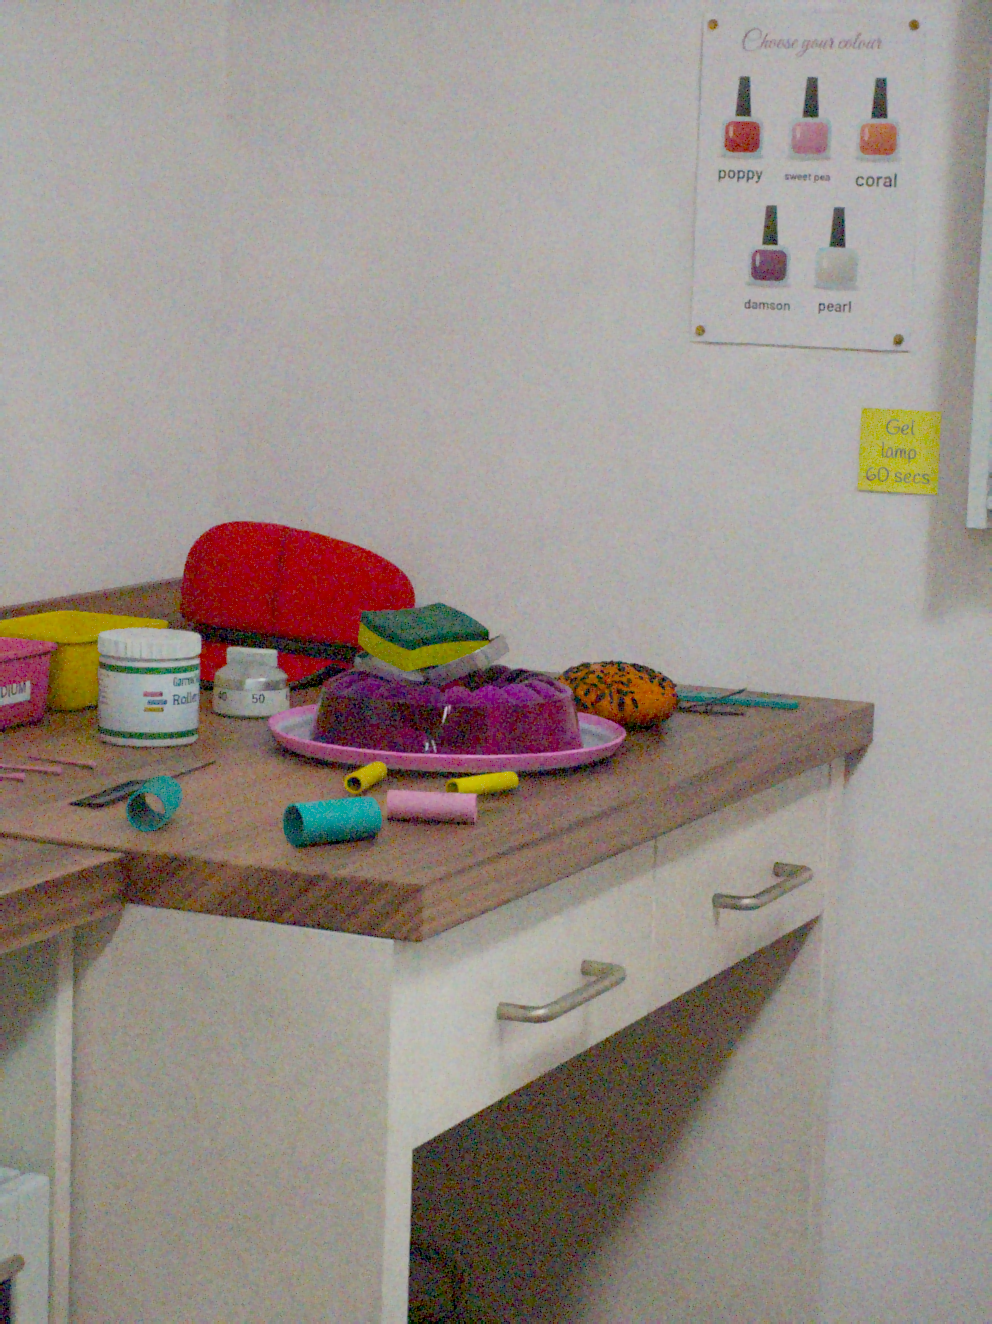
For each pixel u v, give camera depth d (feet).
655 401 9.475
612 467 9.559
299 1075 6.658
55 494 9.271
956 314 9.053
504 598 9.762
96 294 9.382
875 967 9.386
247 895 6.657
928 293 9.081
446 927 6.604
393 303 9.807
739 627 9.445
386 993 6.546
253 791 7.486
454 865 6.688
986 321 8.807
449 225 9.696
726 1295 9.503
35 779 7.551
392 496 9.886
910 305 9.100
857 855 9.369
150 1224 6.860
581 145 9.481
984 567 9.104
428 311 9.759
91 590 9.504
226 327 10.067
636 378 9.493
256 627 9.112
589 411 9.570
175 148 9.730
